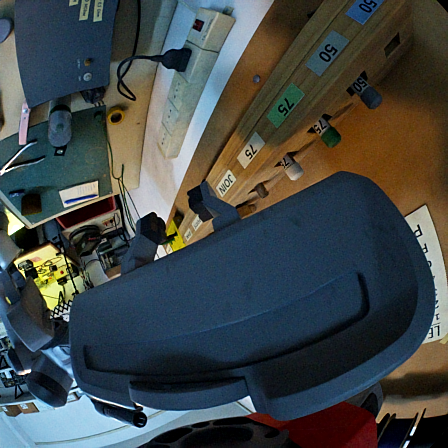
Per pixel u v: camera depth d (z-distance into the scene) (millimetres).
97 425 818
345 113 103
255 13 124
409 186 85
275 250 62
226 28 156
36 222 504
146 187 684
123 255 1787
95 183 563
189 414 1218
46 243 900
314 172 157
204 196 106
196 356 55
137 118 448
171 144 345
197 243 80
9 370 524
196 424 60
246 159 128
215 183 170
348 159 125
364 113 96
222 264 68
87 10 87
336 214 57
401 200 94
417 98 52
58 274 1231
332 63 54
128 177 669
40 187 406
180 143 358
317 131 103
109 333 74
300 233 60
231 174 147
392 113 76
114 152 512
